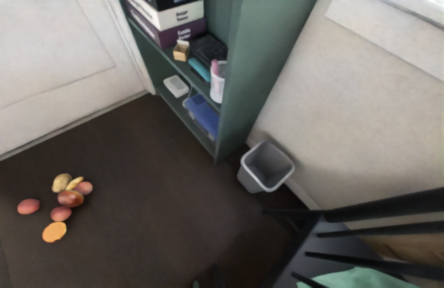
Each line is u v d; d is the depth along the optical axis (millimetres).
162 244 733
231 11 527
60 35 670
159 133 996
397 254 421
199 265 709
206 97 517
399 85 334
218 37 645
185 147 968
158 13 505
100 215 764
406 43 289
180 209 807
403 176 425
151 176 870
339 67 399
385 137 407
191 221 787
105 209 778
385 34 303
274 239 781
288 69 510
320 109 502
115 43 812
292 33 386
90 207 776
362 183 533
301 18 362
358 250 386
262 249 757
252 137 929
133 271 680
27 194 779
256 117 745
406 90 330
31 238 701
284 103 601
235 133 712
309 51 432
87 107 960
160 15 512
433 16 246
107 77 908
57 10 615
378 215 281
